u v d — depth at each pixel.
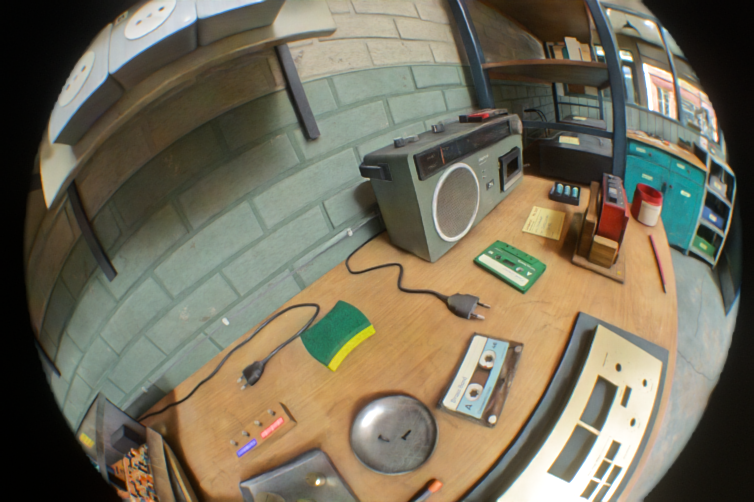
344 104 0.372
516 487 0.082
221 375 0.280
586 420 0.105
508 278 0.282
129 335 0.203
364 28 0.318
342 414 0.206
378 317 0.312
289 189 0.365
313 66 0.303
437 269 0.355
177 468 0.098
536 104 1.021
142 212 0.204
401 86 0.431
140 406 0.201
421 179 0.281
